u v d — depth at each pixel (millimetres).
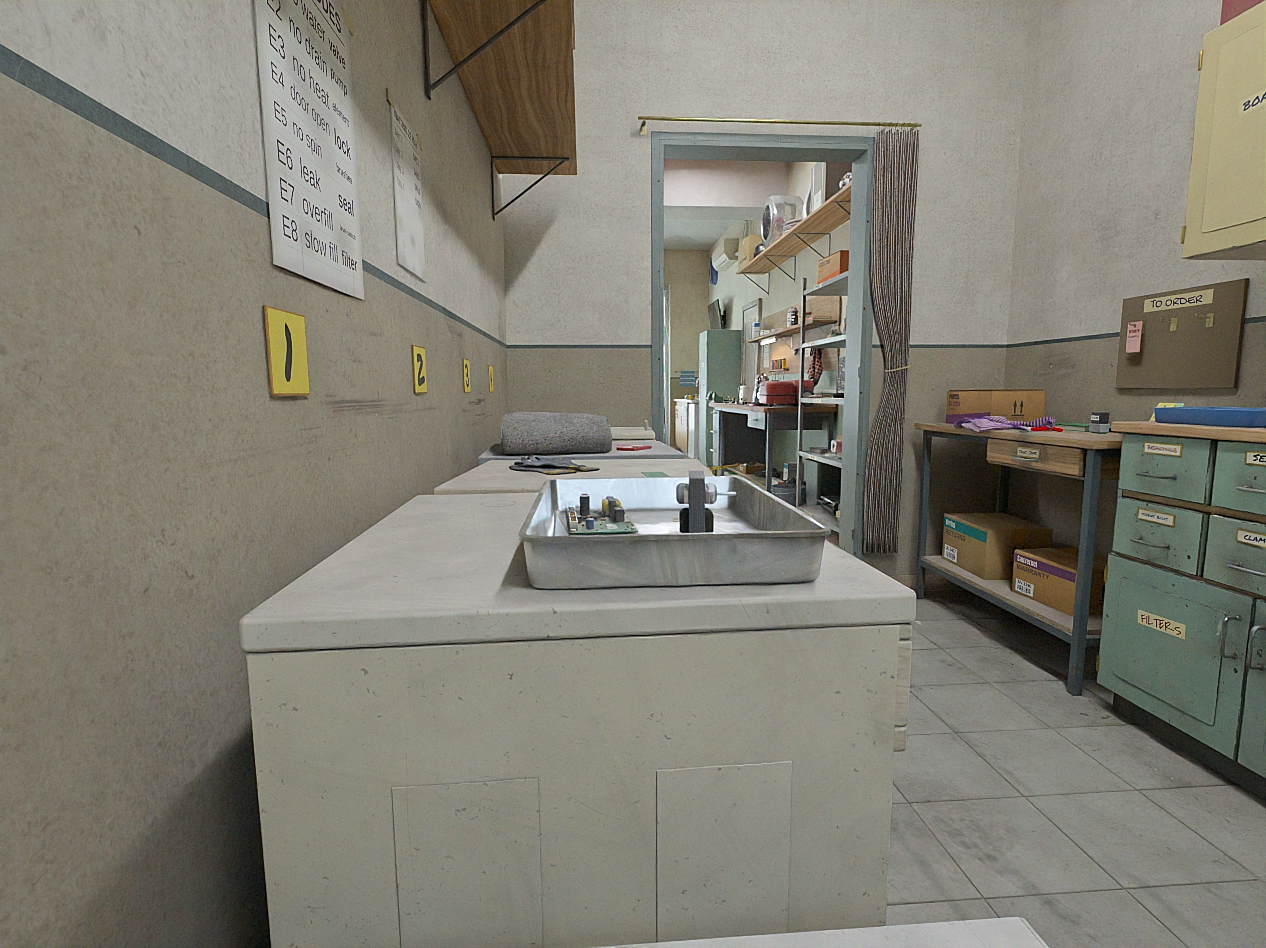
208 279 611
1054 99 2806
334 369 916
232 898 636
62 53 443
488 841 541
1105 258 2545
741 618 538
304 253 813
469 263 2024
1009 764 1756
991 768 1738
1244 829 1492
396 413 1215
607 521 815
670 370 10671
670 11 2838
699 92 2890
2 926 388
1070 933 1210
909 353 3115
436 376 1548
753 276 7796
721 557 561
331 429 902
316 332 857
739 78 2896
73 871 441
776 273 6869
